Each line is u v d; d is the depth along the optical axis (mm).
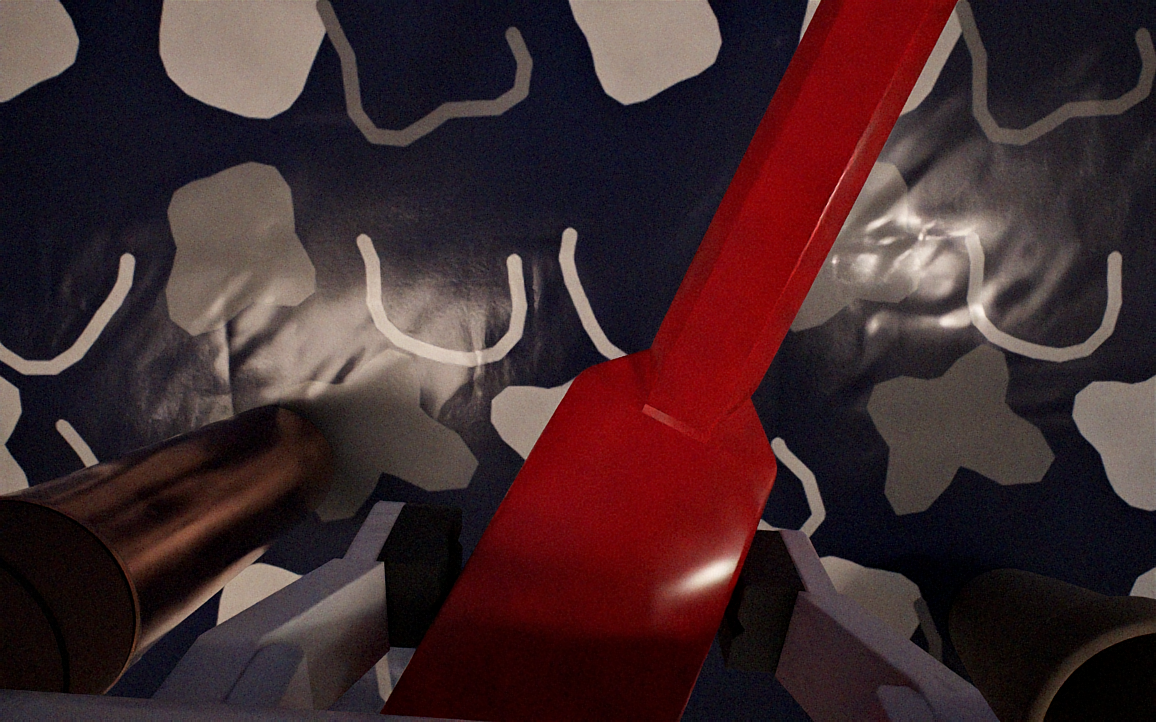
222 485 235
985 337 330
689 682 86
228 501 234
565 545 89
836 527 343
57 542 165
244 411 315
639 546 88
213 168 312
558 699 84
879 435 337
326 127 310
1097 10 309
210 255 318
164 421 329
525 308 324
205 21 303
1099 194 321
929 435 337
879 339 330
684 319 94
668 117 313
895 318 328
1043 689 252
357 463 334
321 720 57
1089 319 330
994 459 340
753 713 358
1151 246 325
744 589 90
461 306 324
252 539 247
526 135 313
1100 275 327
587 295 324
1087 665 327
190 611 217
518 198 317
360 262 320
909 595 350
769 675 355
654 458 93
